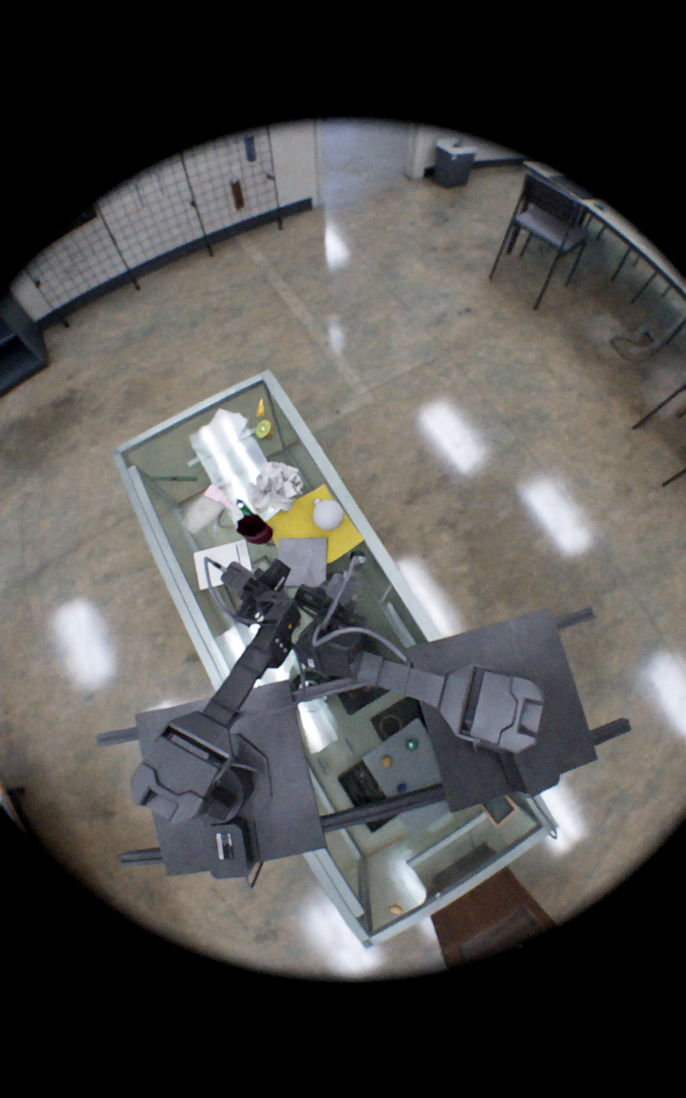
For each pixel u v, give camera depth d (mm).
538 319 2431
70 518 2019
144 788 421
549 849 1569
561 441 2159
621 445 2159
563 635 1850
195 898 1506
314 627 672
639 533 2002
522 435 2166
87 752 1683
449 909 1273
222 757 478
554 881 1522
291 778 802
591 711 1746
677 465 2128
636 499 2060
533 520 2020
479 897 1252
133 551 1967
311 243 2633
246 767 752
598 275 2597
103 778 1652
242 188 2357
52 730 1706
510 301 2474
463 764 810
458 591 1913
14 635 1834
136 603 1890
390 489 2067
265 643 607
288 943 1452
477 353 2333
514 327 2404
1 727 1696
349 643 577
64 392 2264
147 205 2114
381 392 2242
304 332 2374
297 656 655
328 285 2498
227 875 697
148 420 2192
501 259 2605
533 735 448
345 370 2287
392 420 2188
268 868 1557
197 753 806
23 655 1806
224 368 2294
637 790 1631
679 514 2037
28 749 1673
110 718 1732
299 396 2233
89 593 1902
